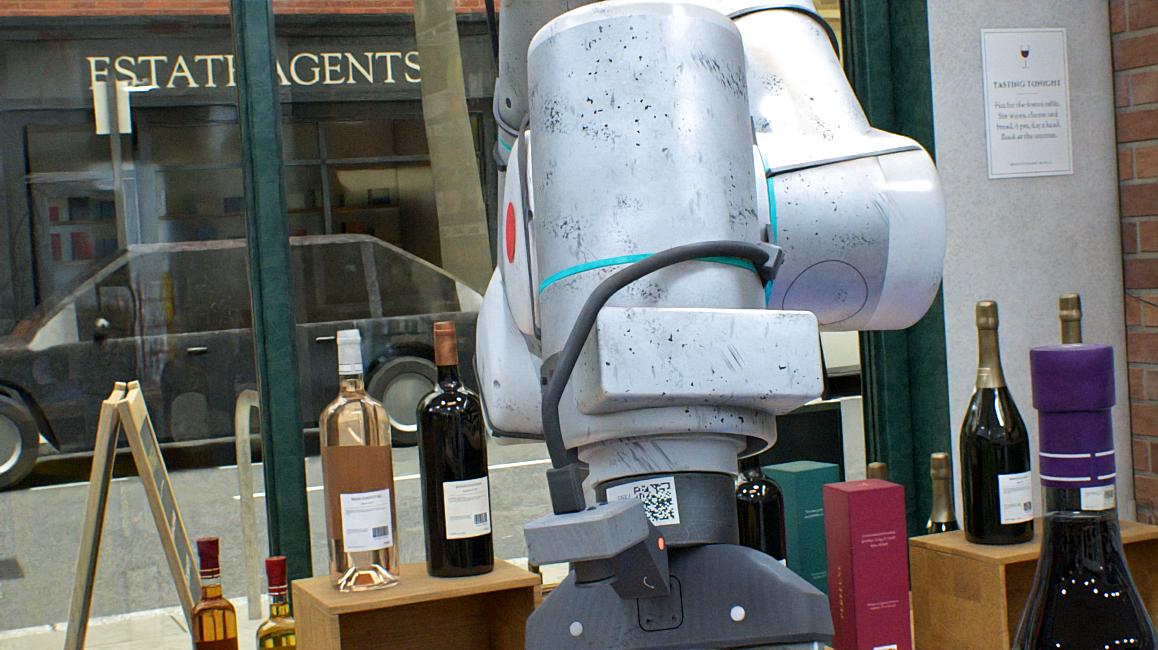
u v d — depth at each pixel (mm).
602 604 703
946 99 3365
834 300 828
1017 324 3439
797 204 812
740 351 674
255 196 2969
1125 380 3548
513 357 1300
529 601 2366
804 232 811
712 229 703
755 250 706
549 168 726
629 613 696
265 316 2974
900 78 3445
